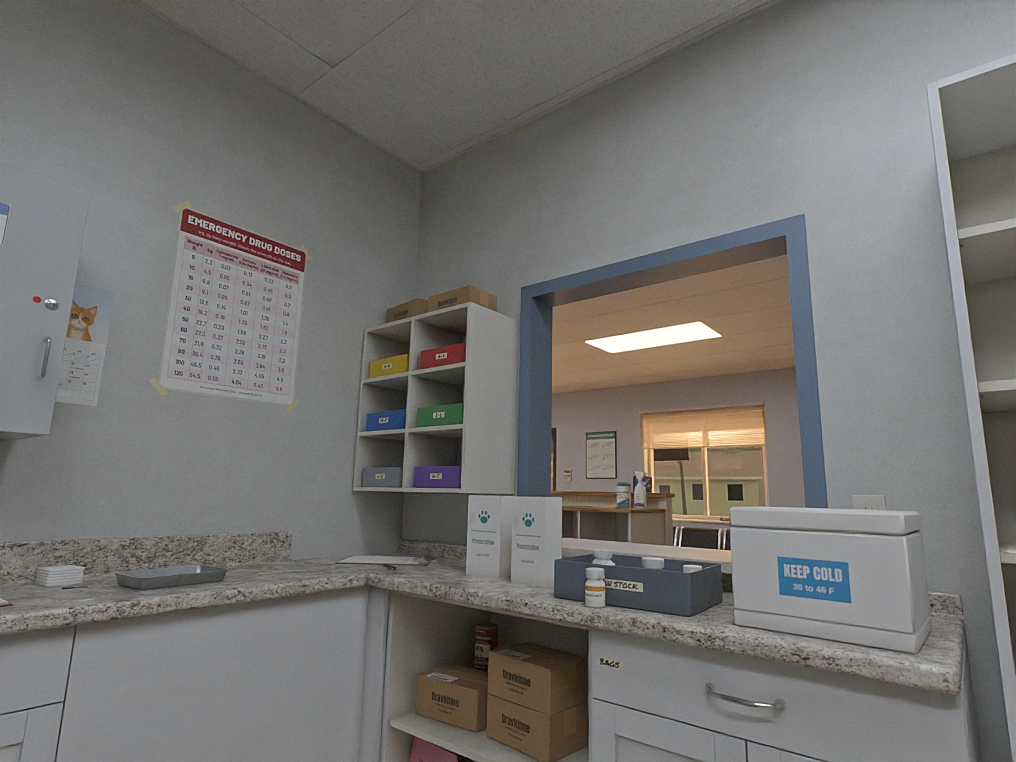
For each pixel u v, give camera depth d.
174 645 1.331
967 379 1.042
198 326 1.854
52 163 1.591
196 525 1.791
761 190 1.688
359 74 2.089
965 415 1.308
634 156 1.988
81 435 1.581
